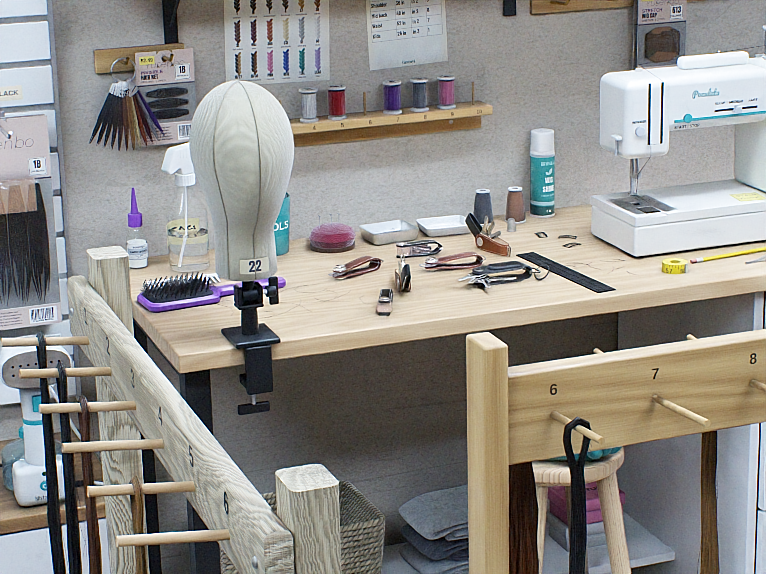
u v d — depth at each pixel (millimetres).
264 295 3052
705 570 1747
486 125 3460
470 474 1582
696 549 3460
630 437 1602
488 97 3446
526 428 1563
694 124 3213
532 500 1660
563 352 3645
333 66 3324
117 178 3239
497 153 3482
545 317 2975
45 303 3191
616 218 3247
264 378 2819
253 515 1196
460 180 3470
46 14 3111
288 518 1180
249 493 1228
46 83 3133
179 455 1364
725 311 3252
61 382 1552
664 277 3096
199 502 1322
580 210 3529
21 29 3095
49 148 3173
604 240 3305
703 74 3204
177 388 3381
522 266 3097
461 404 3596
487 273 3067
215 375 3401
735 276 3092
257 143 2666
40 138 3108
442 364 3559
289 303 3007
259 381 2817
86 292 1674
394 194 3431
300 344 2838
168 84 3195
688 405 1614
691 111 3203
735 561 3328
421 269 3175
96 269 1692
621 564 3204
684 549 3505
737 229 3254
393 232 3326
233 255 2762
